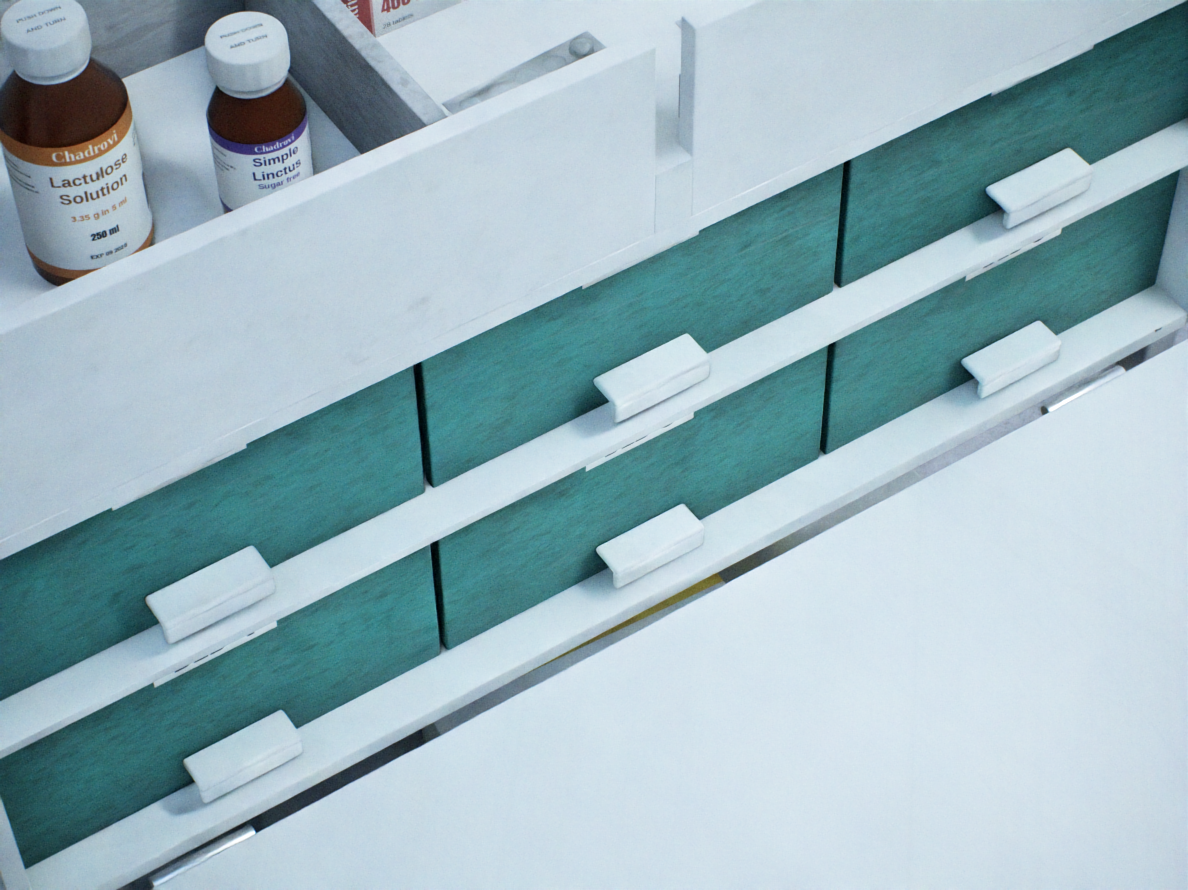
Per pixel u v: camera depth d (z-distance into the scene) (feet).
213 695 4.490
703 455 4.863
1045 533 5.017
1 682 4.146
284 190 3.689
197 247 3.618
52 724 4.158
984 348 5.177
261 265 3.712
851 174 4.541
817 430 5.032
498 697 6.070
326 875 4.538
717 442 4.861
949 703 4.762
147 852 4.548
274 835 4.591
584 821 4.605
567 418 4.541
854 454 5.124
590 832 4.590
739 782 4.655
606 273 4.176
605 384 4.492
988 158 4.747
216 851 4.578
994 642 4.850
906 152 4.590
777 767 4.675
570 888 4.517
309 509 4.300
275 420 3.954
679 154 4.111
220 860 4.559
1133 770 4.665
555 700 4.773
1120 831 4.582
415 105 4.020
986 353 5.166
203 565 4.240
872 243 4.717
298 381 3.924
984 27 4.314
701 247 4.434
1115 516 5.042
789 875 4.530
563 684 4.796
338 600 4.514
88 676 4.219
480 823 4.604
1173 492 5.080
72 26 3.797
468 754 4.698
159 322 3.671
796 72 4.111
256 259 3.698
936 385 5.173
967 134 4.659
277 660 4.529
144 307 3.635
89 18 4.305
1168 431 5.181
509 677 4.811
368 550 4.382
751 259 4.539
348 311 3.883
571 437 4.540
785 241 4.560
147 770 4.526
